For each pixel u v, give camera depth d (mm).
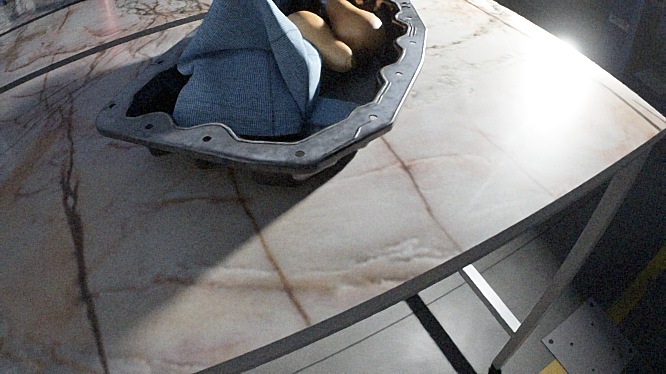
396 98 375
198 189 385
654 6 2076
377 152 424
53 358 255
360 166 409
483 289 1069
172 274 319
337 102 471
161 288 310
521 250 1424
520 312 1251
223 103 380
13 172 398
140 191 381
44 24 731
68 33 672
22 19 788
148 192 381
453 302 1285
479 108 483
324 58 475
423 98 493
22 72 575
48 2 851
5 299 284
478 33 635
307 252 339
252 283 317
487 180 399
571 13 3201
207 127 342
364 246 344
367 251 341
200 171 401
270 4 369
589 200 1597
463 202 379
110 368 258
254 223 358
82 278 310
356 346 1184
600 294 1278
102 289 304
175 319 292
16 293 291
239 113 389
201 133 336
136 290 307
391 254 339
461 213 369
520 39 634
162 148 333
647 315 1197
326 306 305
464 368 1127
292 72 398
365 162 413
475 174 405
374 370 1131
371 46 504
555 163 420
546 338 1174
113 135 342
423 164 413
